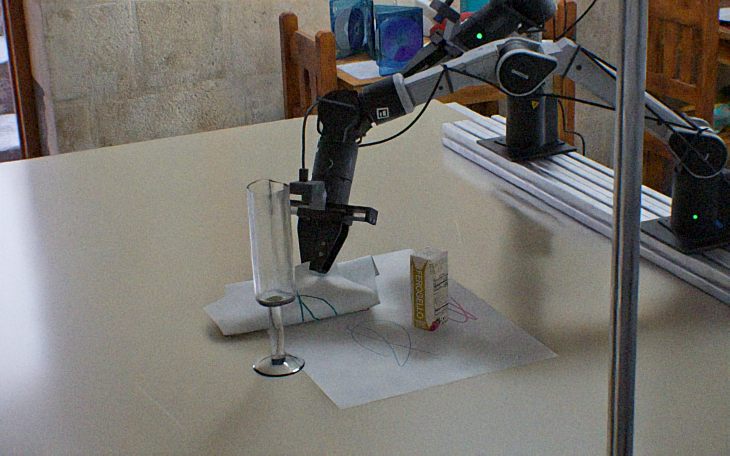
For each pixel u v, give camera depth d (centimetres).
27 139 417.0
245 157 251.8
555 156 232.2
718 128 416.3
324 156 187.2
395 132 263.5
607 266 195.8
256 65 404.7
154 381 166.6
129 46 387.7
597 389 160.4
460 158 246.4
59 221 222.5
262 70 405.9
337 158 186.8
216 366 169.9
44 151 413.8
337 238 187.9
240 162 249.0
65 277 199.5
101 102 389.5
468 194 227.6
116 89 390.0
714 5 387.7
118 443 152.5
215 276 197.7
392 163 245.1
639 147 127.1
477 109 429.5
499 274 194.5
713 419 152.7
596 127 460.0
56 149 392.2
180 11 390.4
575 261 198.1
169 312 186.1
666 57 411.2
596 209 208.1
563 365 166.6
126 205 228.7
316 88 376.3
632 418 137.0
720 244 190.0
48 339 179.3
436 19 197.2
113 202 230.4
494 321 179.4
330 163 186.7
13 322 184.9
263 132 266.8
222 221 219.6
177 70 395.5
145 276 198.7
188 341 177.1
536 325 177.8
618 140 127.5
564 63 184.9
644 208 207.4
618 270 131.3
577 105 454.3
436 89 185.3
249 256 204.7
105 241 213.0
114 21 383.7
